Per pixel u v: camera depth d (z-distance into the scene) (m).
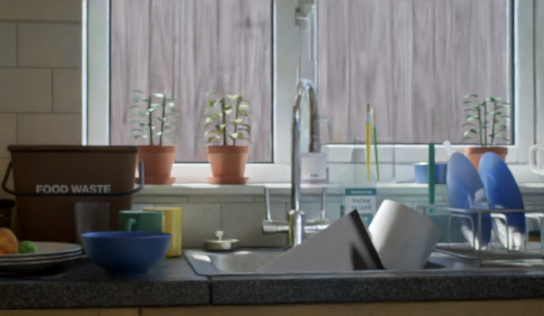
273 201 2.002
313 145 1.687
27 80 1.929
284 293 1.381
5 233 1.545
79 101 1.944
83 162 1.726
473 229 1.666
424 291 1.413
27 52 1.930
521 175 2.256
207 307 1.384
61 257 1.462
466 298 1.424
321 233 1.658
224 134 2.018
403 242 1.589
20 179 1.715
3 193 1.919
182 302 1.359
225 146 1.984
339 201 2.025
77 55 1.945
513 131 2.286
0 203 1.740
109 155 1.732
